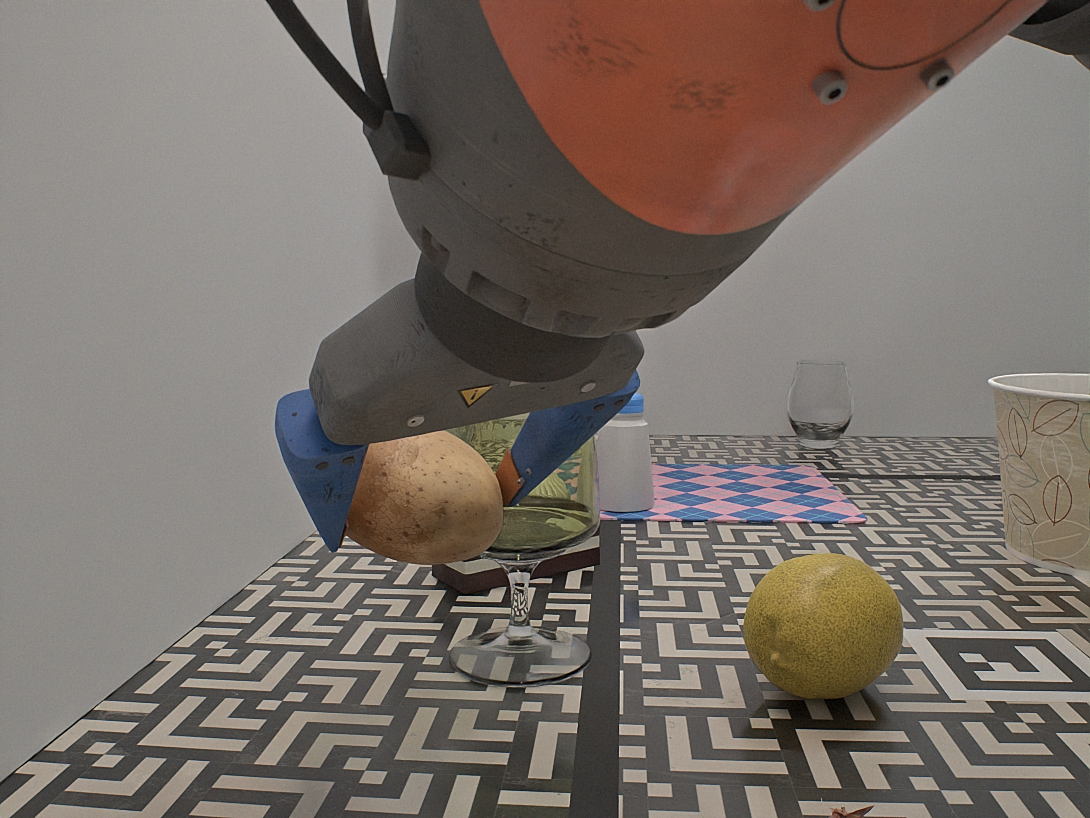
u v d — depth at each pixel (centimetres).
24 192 39.3
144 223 49.7
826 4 12.0
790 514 82.5
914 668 49.4
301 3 73.5
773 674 44.4
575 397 31.6
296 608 59.5
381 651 52.4
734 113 14.4
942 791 37.1
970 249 121.2
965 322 122.7
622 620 57.2
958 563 68.1
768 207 17.8
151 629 50.7
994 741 41.1
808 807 36.2
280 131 69.6
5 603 38.3
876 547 72.6
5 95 37.9
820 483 95.4
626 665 50.4
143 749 40.9
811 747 41.0
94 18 44.3
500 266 19.7
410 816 35.8
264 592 62.7
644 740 41.9
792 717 43.9
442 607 59.7
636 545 73.9
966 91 118.4
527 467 38.7
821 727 42.9
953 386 124.0
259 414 66.2
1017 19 14.4
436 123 17.9
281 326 70.4
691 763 39.8
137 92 48.6
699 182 16.2
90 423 44.7
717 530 78.2
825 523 80.2
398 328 26.5
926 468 103.9
